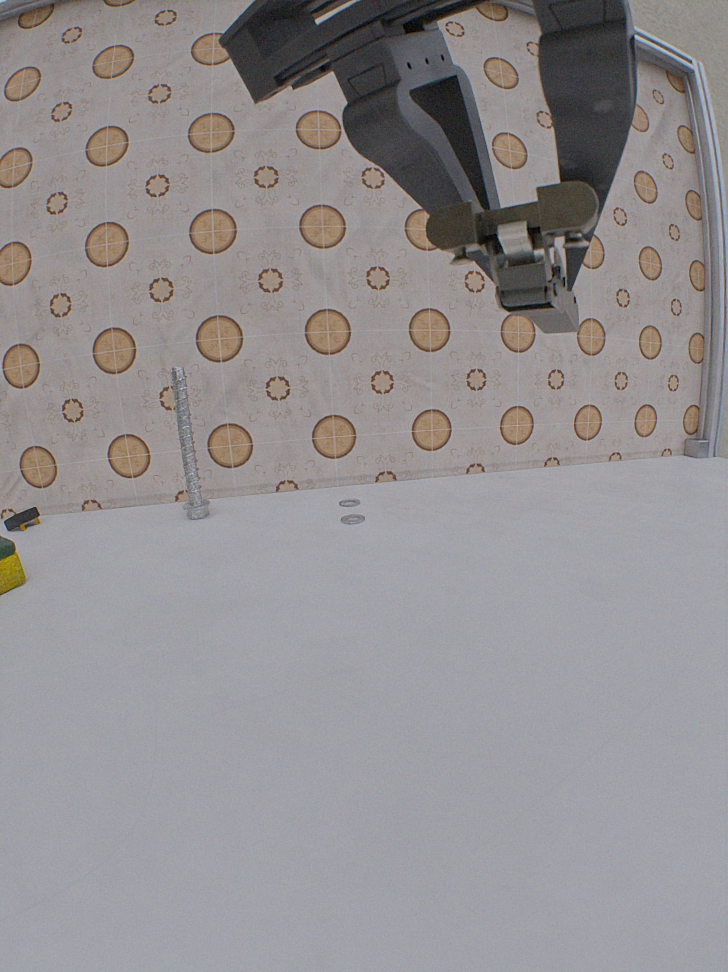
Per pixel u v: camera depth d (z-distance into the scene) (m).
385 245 0.388
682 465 0.479
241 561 0.271
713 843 0.070
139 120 0.300
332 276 0.388
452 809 0.099
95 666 0.160
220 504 0.403
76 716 0.130
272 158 0.341
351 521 0.334
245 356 0.393
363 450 0.444
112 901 0.067
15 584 0.227
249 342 0.390
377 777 0.112
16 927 0.052
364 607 0.210
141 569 0.260
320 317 0.397
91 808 0.093
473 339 0.434
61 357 0.353
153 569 0.260
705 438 0.529
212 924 0.067
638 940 0.053
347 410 0.429
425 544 0.286
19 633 0.180
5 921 0.053
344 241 0.380
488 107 0.359
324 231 0.373
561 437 0.490
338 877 0.081
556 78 0.059
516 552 0.264
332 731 0.131
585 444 0.500
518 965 0.055
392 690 0.150
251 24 0.078
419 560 0.262
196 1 0.263
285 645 0.180
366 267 0.391
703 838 0.073
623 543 0.263
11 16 0.209
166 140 0.314
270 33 0.084
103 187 0.314
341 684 0.154
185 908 0.069
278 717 0.137
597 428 0.498
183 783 0.107
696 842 0.072
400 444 0.451
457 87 0.097
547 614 0.192
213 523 0.348
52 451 0.375
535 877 0.076
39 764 0.105
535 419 0.475
